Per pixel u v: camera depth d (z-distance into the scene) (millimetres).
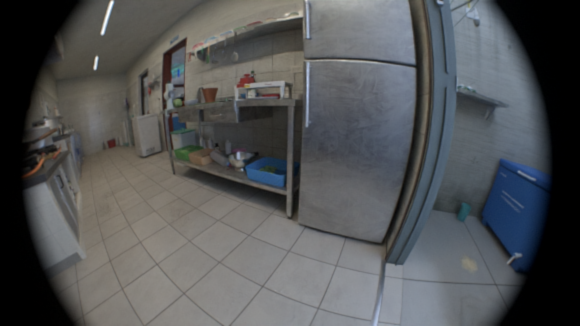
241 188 1753
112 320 309
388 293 627
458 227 952
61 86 1787
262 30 1360
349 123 839
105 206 1128
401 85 652
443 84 463
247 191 1699
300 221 1174
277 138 1834
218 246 990
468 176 1003
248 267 857
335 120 867
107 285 459
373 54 662
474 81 748
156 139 2872
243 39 1574
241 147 2099
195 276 738
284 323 544
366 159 853
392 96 693
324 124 901
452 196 1133
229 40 1550
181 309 524
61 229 405
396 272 744
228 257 913
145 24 1696
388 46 610
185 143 2229
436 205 1241
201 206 1403
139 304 457
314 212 1100
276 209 1425
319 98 867
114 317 327
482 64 644
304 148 997
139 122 2436
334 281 764
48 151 642
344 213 1004
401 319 463
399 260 772
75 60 1460
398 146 753
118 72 3494
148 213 1193
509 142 670
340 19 658
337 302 637
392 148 771
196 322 483
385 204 868
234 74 1824
